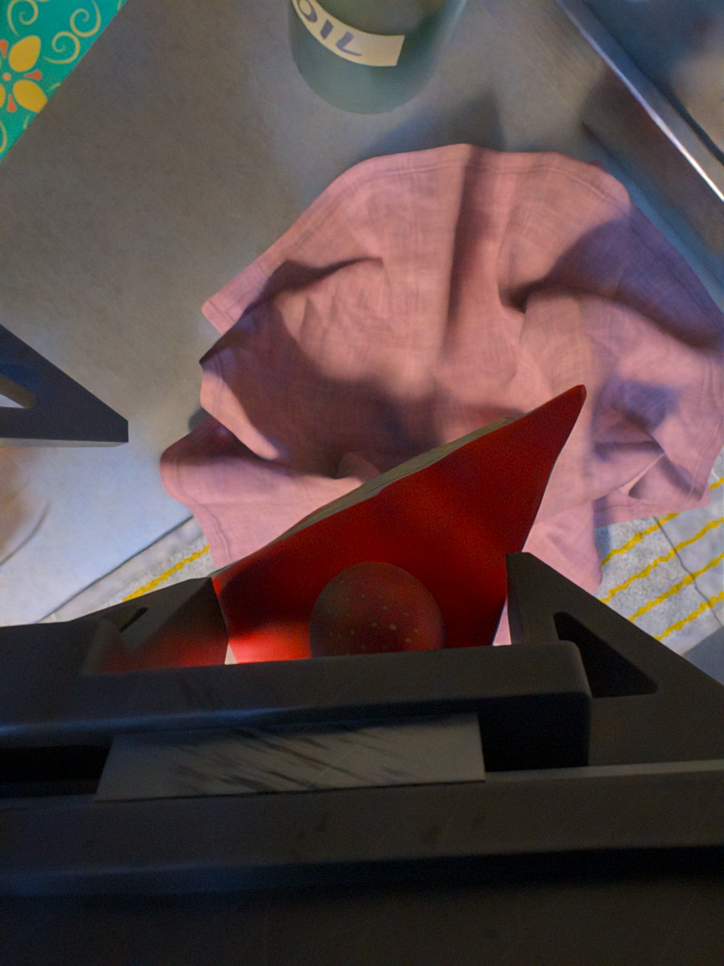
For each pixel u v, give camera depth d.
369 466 0.349
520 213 0.366
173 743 0.086
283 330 0.364
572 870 0.071
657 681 0.113
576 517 0.377
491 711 0.085
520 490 0.150
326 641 0.127
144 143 0.369
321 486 0.339
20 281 0.371
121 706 0.088
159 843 0.074
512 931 0.068
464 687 0.085
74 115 0.365
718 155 0.347
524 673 0.085
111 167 0.369
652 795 0.072
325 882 0.073
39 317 0.373
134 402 0.380
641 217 0.384
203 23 0.365
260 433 0.346
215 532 0.382
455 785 0.075
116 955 0.070
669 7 0.303
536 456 0.150
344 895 0.072
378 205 0.360
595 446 0.334
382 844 0.071
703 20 0.293
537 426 0.150
